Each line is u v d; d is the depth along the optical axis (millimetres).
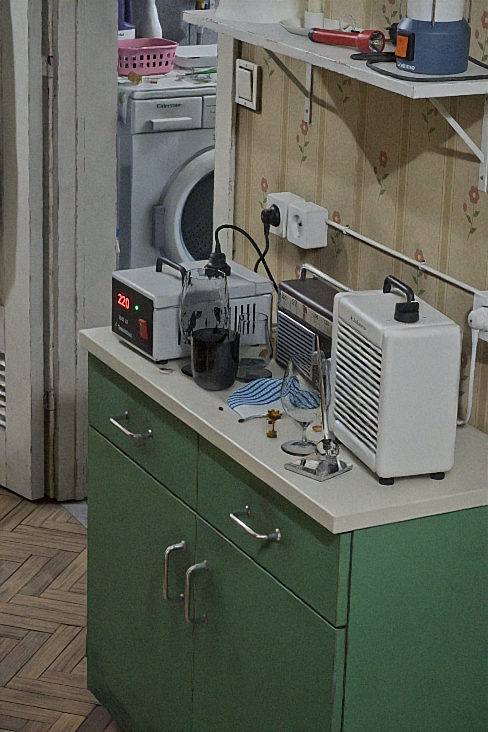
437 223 2982
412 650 2751
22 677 3806
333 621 2678
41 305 4499
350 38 2888
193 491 3049
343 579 2655
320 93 3259
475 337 2818
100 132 4411
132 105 5282
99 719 3655
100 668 3519
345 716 2730
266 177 3474
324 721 2741
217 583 3011
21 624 4026
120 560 3365
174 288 3187
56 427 4607
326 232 3297
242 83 3488
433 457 2717
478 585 2773
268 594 2853
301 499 2687
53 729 3613
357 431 2774
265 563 2849
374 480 2734
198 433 3007
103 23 4332
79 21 4292
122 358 3221
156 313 3149
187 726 3189
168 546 3166
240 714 2995
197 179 5394
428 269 3010
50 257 4477
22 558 4341
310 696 2771
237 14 3141
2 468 4706
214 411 2987
